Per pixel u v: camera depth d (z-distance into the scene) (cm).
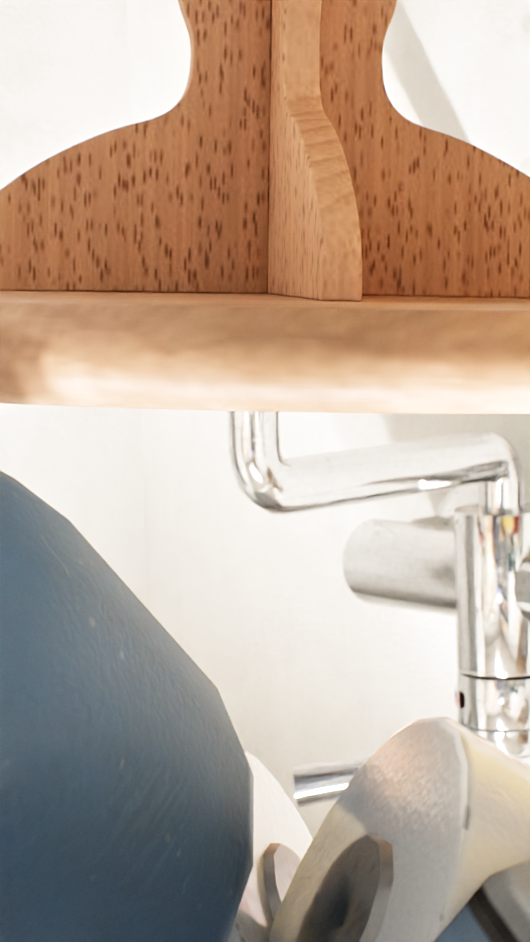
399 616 107.6
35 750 7.5
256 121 19.5
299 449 112.3
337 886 8.4
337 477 83.9
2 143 115.0
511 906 7.2
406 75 103.7
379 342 14.0
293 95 18.6
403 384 14.0
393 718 108.6
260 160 19.5
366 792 8.7
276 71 19.1
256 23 19.4
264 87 19.5
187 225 19.5
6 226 19.2
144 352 14.0
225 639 118.5
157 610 123.1
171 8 117.2
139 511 122.9
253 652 116.8
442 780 8.0
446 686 105.4
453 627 104.7
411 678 107.3
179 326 14.0
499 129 99.4
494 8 98.9
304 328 14.0
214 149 19.4
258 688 116.7
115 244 19.4
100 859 7.9
